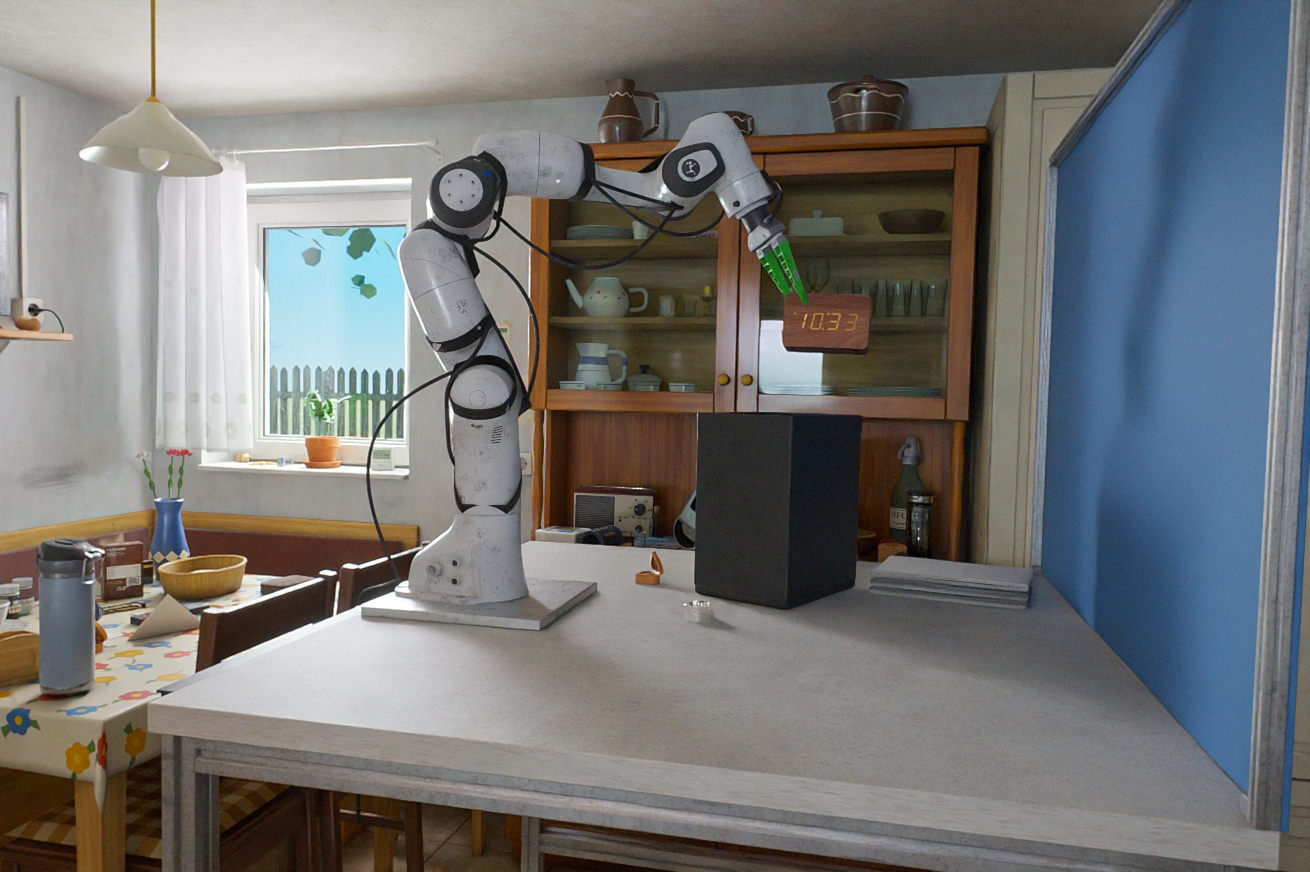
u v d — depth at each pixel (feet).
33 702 5.017
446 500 9.644
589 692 3.752
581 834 7.341
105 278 9.783
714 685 3.876
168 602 6.427
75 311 9.436
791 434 5.169
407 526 9.649
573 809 3.179
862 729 3.404
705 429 5.516
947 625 4.978
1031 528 6.549
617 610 5.154
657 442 9.027
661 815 3.131
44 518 9.165
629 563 6.554
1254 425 2.936
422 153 9.543
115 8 7.187
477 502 5.067
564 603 5.062
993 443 6.793
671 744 3.220
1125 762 3.148
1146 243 4.194
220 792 5.935
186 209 9.600
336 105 9.573
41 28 7.633
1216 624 3.200
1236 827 2.684
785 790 2.976
